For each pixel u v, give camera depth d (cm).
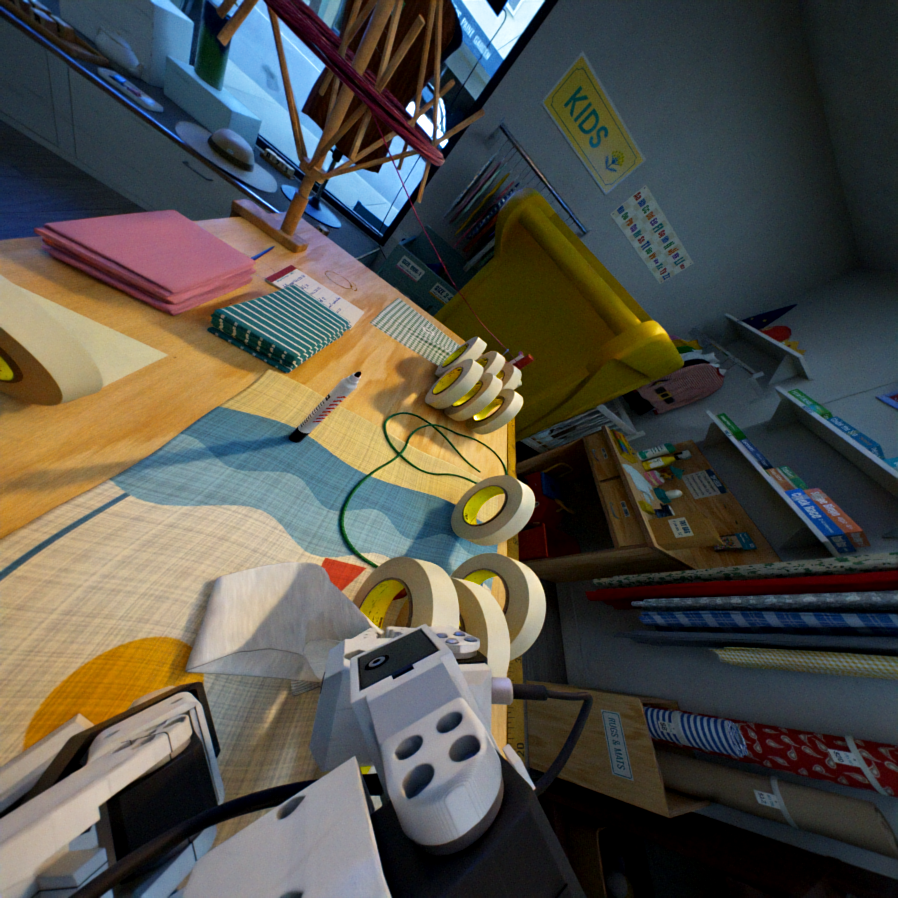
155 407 29.1
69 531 21.4
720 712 117.3
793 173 160.6
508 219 102.7
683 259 197.6
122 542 22.7
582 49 135.6
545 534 175.5
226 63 139.7
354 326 58.1
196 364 34.1
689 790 102.4
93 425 25.5
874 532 118.9
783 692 110.1
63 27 115.6
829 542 107.8
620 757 105.0
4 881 7.6
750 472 161.5
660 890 102.2
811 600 93.8
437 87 40.8
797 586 99.7
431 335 77.8
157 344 32.6
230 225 51.3
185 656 21.6
